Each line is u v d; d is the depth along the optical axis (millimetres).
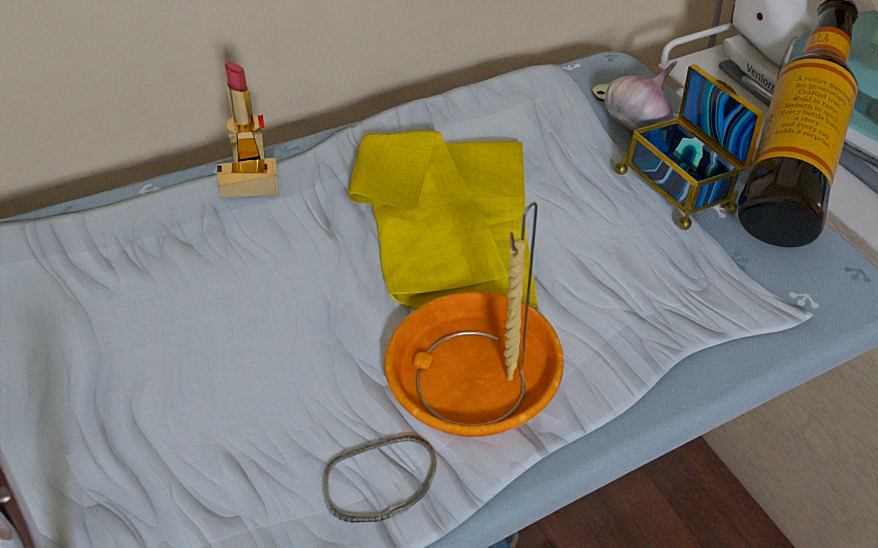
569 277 725
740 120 761
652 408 647
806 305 725
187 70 858
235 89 729
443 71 1004
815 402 1417
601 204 787
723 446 1662
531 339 671
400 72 977
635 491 1625
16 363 638
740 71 965
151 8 811
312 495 583
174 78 856
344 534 566
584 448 621
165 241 722
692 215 788
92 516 566
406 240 728
